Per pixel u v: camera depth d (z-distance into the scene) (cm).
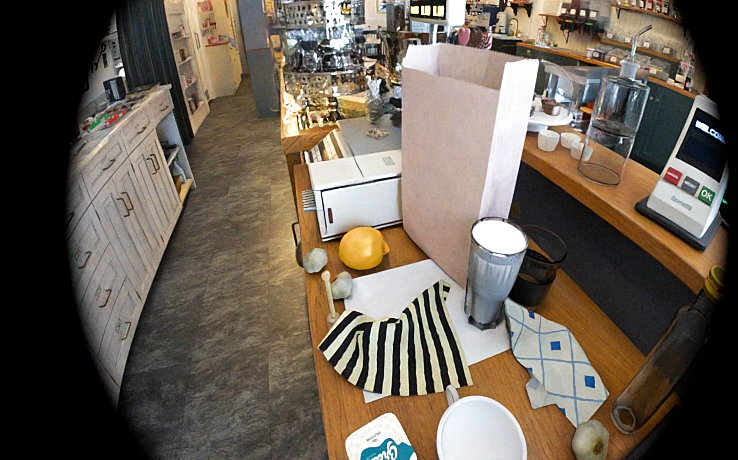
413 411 36.9
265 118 439.1
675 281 35.5
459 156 43.0
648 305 39.9
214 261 194.7
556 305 49.9
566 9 401.2
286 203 251.9
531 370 39.8
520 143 41.7
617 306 45.3
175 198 219.9
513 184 45.0
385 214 63.9
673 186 35.2
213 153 339.3
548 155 54.2
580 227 50.9
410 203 57.9
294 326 156.2
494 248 39.0
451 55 49.1
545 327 45.4
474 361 42.2
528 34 505.3
